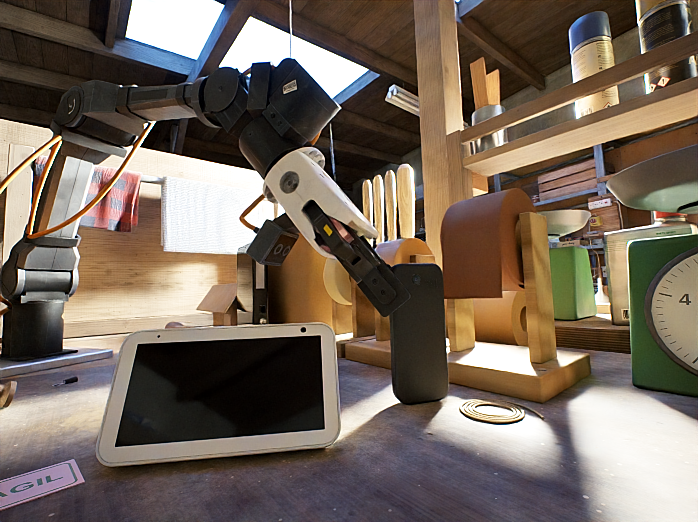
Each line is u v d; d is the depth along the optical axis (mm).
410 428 251
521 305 527
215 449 202
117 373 216
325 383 229
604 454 202
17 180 769
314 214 293
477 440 227
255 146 335
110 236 952
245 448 204
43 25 2240
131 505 167
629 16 2721
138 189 954
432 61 848
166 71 2757
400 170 1032
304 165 298
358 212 312
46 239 511
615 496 162
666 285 322
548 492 167
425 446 222
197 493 176
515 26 2753
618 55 2963
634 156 2833
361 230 323
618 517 147
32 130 862
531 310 345
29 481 188
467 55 3094
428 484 178
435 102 837
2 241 810
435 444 224
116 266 956
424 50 869
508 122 666
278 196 303
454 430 245
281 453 218
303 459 209
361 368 446
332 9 2432
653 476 177
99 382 408
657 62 491
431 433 241
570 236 3234
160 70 2737
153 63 2666
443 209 810
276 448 206
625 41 2917
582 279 682
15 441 244
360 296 571
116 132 497
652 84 524
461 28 2535
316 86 313
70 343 757
